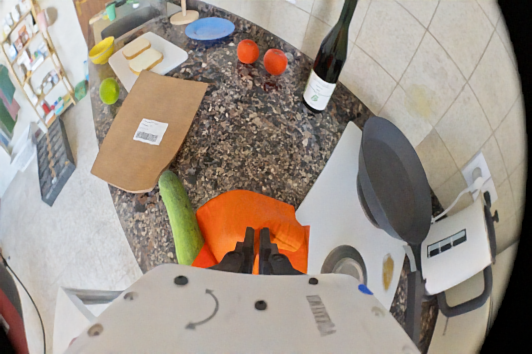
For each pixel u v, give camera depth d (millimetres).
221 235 213
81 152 1209
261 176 312
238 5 559
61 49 1079
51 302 484
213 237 228
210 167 309
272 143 349
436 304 169
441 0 106
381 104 364
